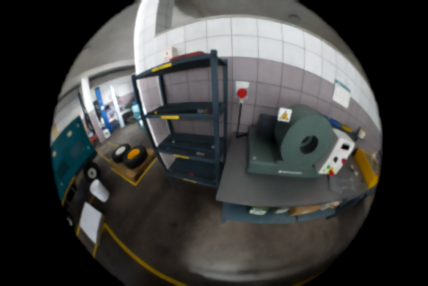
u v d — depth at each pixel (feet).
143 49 1.965
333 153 1.015
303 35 0.872
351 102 1.134
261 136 2.164
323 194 1.246
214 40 1.742
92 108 6.244
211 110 2.197
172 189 4.757
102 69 5.322
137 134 9.748
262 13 2.717
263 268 1.657
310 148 1.290
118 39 2.659
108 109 16.862
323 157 1.258
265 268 1.634
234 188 1.712
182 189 4.789
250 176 1.896
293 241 2.241
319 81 1.520
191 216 3.702
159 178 5.267
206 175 3.711
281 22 0.870
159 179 5.212
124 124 12.655
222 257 2.298
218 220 3.577
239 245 2.657
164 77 2.638
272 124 1.930
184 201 4.269
